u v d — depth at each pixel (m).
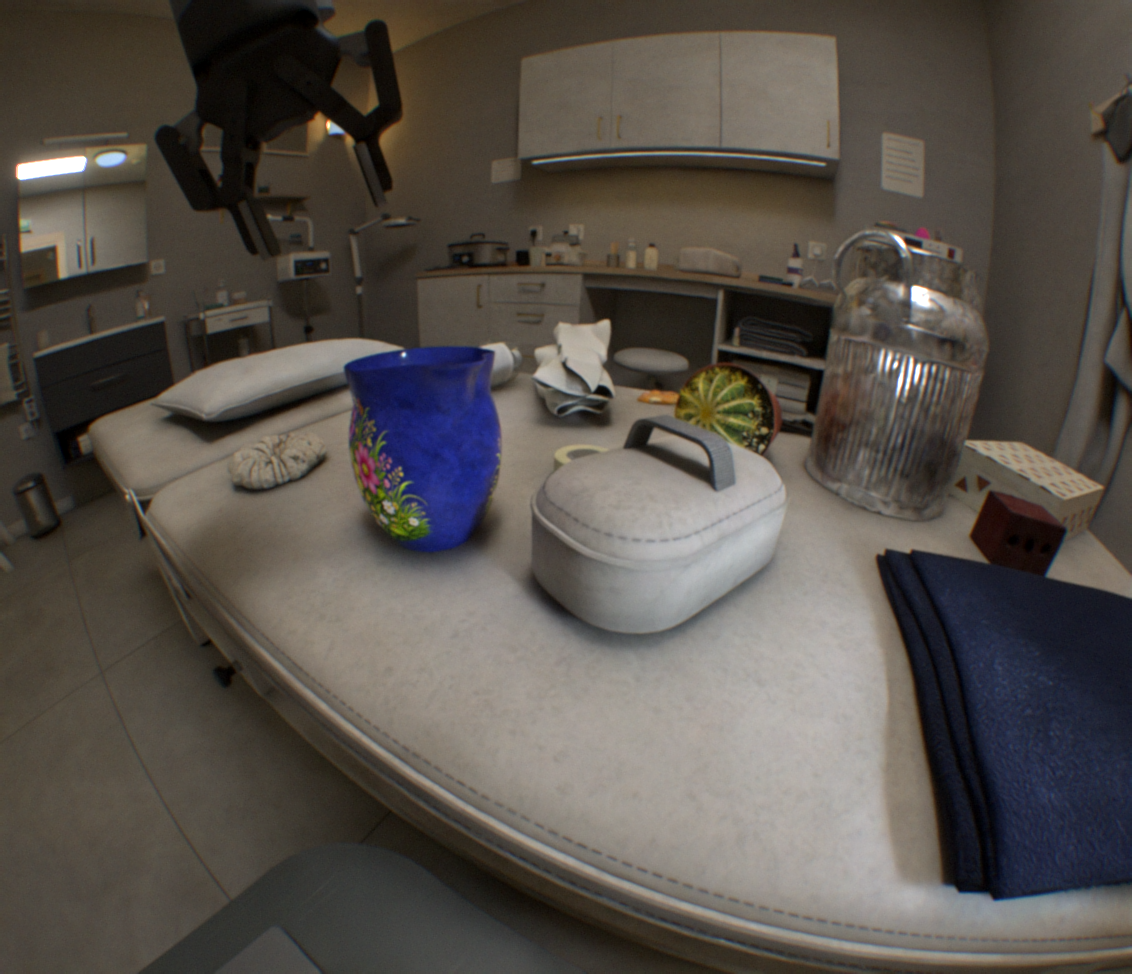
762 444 0.391
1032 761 0.099
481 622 0.234
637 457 0.252
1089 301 0.507
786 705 0.179
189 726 0.692
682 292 1.686
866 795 0.131
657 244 2.011
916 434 0.307
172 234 1.611
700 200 1.812
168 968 0.158
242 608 0.243
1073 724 0.106
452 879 0.535
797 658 0.204
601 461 0.245
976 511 0.359
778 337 1.775
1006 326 1.127
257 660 0.252
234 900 0.254
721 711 0.181
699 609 0.224
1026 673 0.143
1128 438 0.479
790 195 1.599
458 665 0.208
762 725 0.171
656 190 1.885
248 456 0.375
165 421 0.588
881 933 0.087
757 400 0.364
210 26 0.087
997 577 0.219
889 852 0.108
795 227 1.657
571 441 0.481
